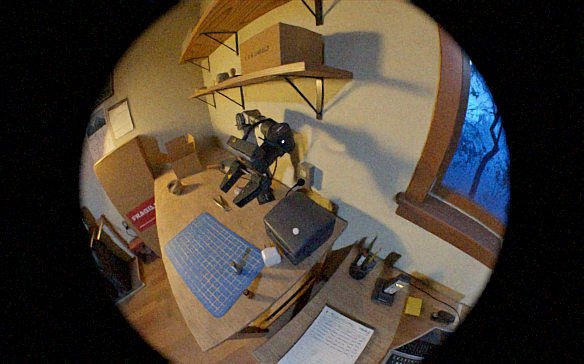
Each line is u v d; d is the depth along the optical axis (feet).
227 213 2.283
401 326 1.042
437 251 1.190
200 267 1.510
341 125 1.522
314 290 3.567
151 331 1.655
